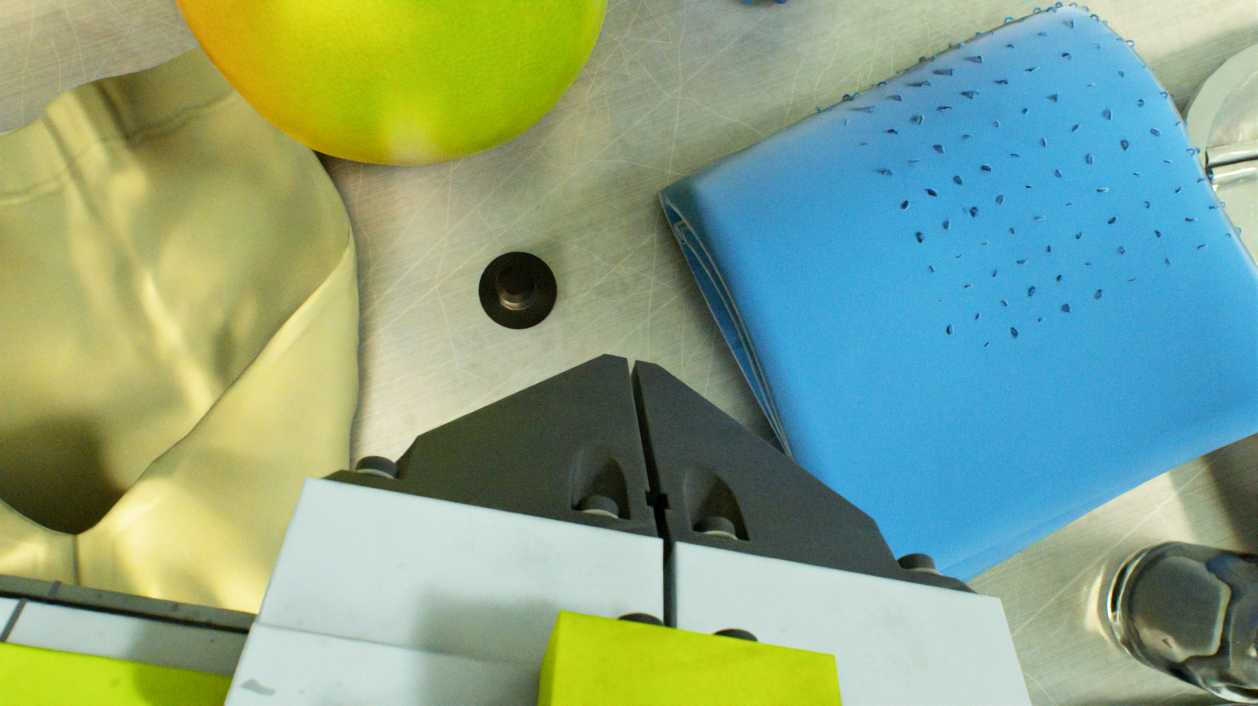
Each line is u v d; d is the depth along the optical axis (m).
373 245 0.287
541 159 0.291
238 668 0.100
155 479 0.259
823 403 0.260
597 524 0.128
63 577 0.255
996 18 0.301
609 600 0.117
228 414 0.262
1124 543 0.293
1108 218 0.265
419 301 0.287
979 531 0.268
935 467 0.268
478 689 0.104
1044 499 0.269
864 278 0.255
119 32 0.287
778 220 0.254
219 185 0.283
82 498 0.275
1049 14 0.282
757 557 0.127
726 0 0.297
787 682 0.101
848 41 0.298
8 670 0.104
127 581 0.265
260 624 0.104
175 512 0.260
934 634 0.125
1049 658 0.289
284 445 0.264
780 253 0.252
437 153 0.241
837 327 0.255
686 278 0.291
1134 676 0.290
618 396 0.169
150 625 0.113
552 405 0.159
